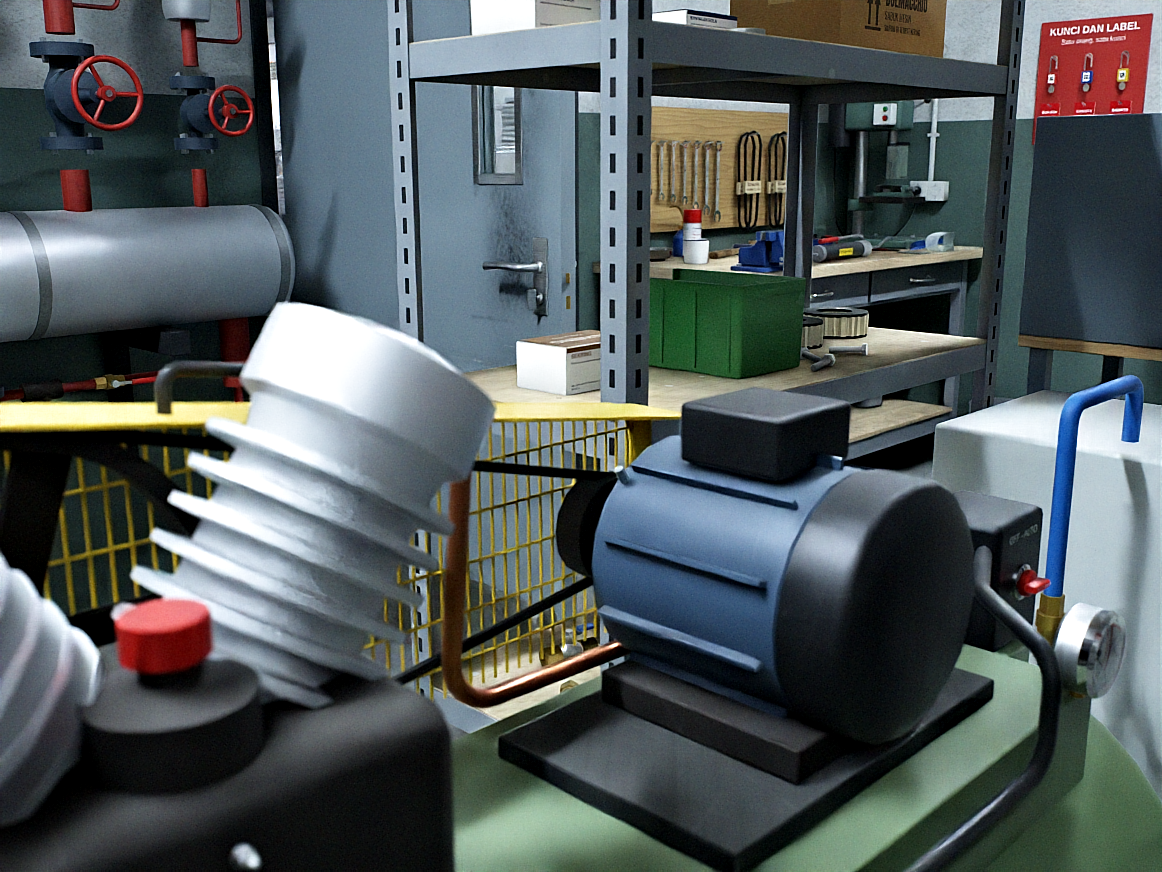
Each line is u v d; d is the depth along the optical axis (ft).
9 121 8.606
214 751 1.677
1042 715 3.140
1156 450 4.854
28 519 2.316
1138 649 4.888
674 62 4.028
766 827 2.630
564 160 7.676
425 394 2.011
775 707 2.960
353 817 1.819
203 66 9.606
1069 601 5.064
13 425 2.151
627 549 3.086
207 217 8.748
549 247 7.865
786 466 2.896
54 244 7.851
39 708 1.619
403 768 1.878
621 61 3.869
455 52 4.449
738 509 2.922
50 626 1.763
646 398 4.191
